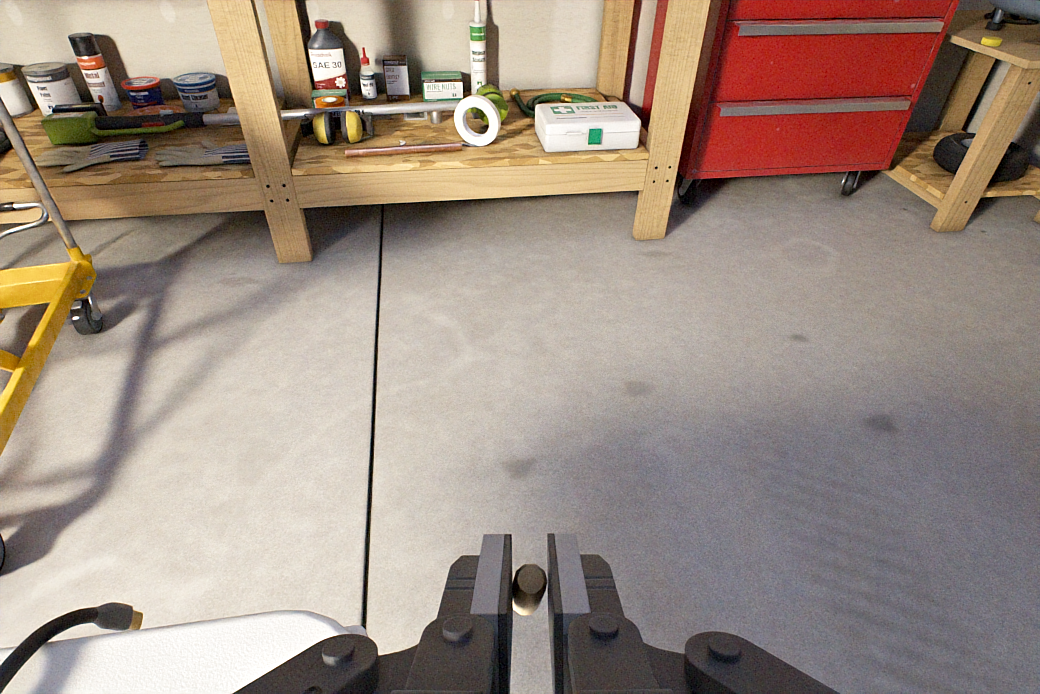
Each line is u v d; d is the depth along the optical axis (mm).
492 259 1683
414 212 1893
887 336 1444
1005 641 883
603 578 128
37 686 244
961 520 1044
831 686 830
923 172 1940
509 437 1173
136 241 1725
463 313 1484
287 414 1210
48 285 1358
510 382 1294
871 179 2152
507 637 109
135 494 1054
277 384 1277
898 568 971
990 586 949
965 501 1075
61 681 245
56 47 1751
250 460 1117
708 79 1639
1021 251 1772
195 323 1434
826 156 1846
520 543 993
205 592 919
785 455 1150
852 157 1862
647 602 919
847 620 903
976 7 2092
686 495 1074
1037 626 901
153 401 1231
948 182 1883
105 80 1742
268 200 1529
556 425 1200
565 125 1555
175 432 1167
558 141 1578
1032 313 1528
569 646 97
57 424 1178
